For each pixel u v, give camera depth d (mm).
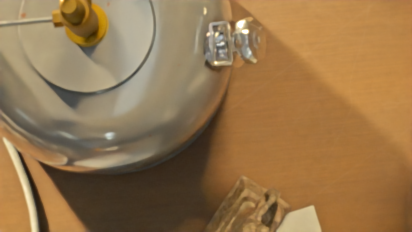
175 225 587
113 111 482
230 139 589
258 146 589
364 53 591
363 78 591
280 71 591
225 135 589
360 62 591
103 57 480
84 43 478
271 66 591
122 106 482
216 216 584
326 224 587
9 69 483
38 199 588
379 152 589
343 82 590
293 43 591
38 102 482
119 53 480
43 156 504
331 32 592
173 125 495
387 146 589
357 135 589
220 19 500
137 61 480
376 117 590
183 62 484
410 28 592
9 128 495
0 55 483
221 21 485
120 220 588
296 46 591
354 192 588
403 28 592
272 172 589
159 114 486
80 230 587
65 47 480
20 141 500
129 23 480
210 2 494
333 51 591
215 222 581
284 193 588
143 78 482
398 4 592
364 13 592
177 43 483
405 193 588
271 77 591
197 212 588
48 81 481
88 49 480
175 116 491
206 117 522
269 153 589
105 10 481
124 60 480
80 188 588
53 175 589
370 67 591
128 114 482
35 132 487
